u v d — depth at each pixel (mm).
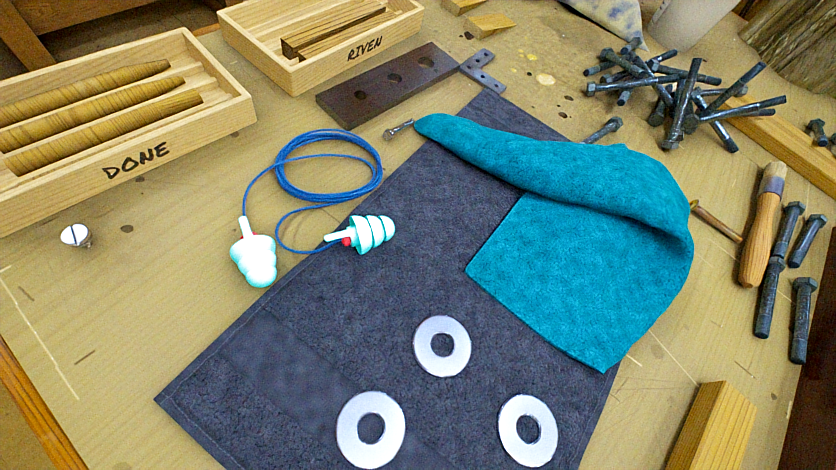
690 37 528
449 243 301
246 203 287
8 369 207
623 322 283
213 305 246
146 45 312
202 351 231
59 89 281
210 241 267
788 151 454
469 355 256
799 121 524
